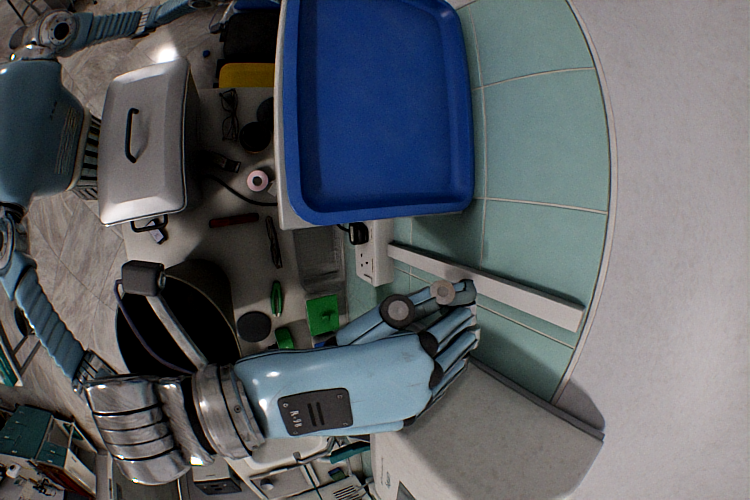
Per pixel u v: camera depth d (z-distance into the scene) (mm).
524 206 235
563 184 190
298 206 185
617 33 63
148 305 350
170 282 406
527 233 238
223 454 94
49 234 568
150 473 56
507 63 199
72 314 754
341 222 206
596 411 164
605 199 154
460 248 332
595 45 102
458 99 253
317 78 181
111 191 236
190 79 286
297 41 147
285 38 141
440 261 350
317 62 177
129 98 208
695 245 68
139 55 658
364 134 217
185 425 91
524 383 253
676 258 93
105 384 65
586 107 144
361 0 171
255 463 703
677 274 92
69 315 735
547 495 102
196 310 458
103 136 201
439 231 363
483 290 286
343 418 124
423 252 400
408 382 131
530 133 208
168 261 474
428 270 375
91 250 832
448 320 161
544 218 217
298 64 166
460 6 211
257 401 112
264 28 729
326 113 195
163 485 756
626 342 145
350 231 489
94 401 55
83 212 755
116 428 57
